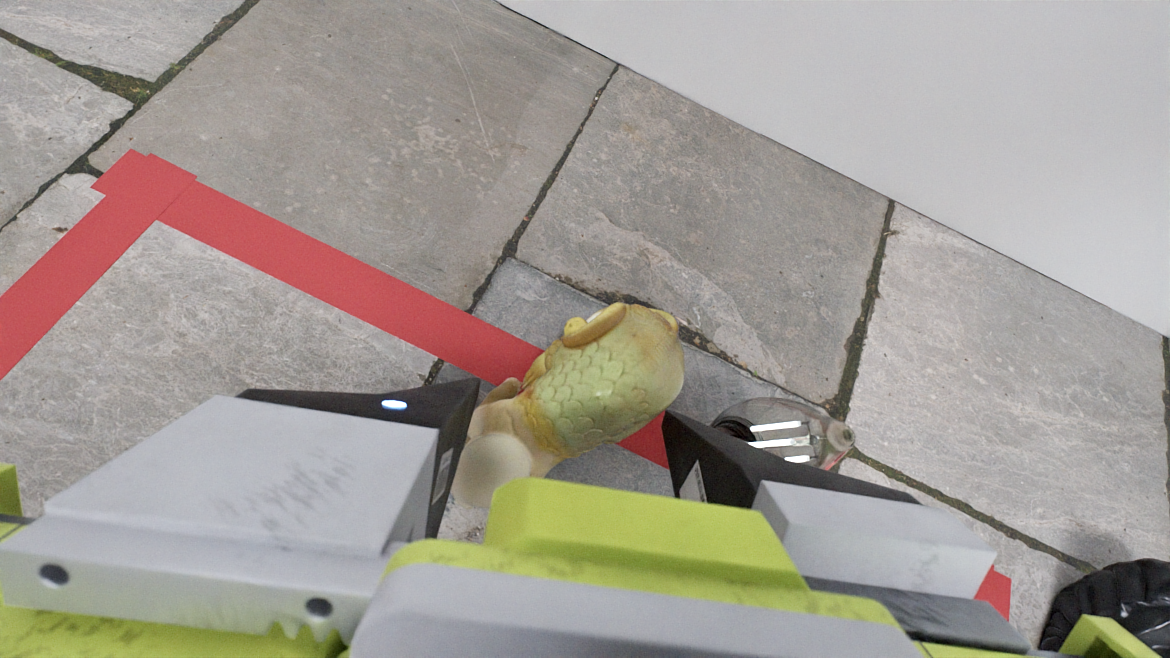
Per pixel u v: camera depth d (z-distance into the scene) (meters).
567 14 0.274
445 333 0.216
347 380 0.202
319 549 0.055
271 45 0.251
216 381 0.194
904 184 0.277
